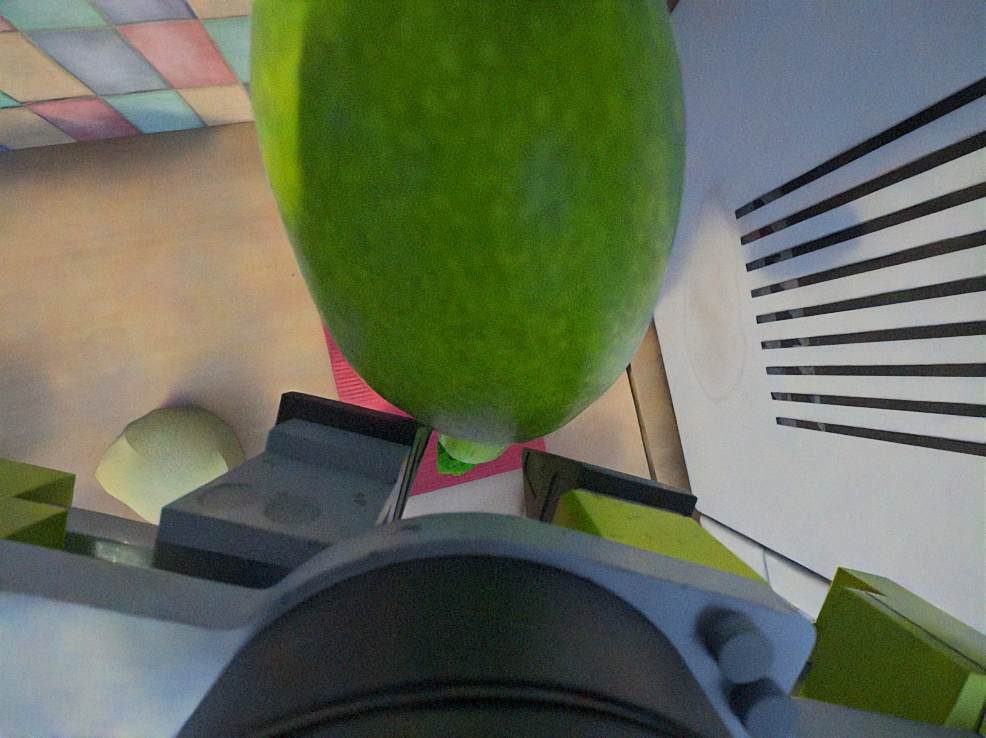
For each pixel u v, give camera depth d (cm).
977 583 11.8
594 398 5.6
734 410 19.7
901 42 10.3
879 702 5.0
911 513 13.0
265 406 21.5
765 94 14.1
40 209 19.2
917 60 10.1
